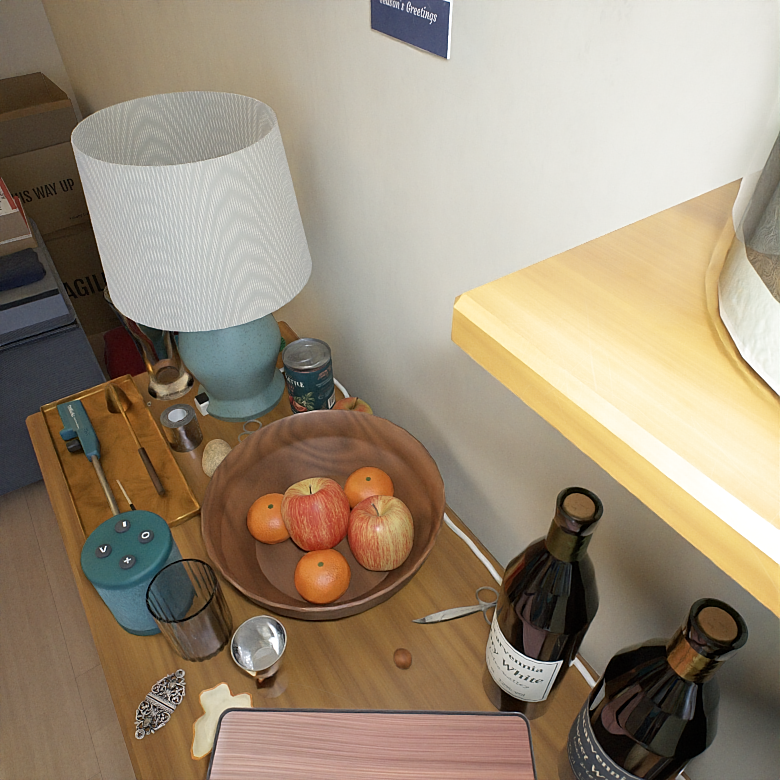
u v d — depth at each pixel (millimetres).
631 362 176
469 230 542
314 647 637
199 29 905
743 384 168
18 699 1364
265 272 675
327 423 776
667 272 209
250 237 643
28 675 1401
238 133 752
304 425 772
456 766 489
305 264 742
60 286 1566
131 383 933
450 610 661
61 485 794
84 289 2187
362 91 601
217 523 683
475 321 196
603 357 177
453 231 563
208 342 775
